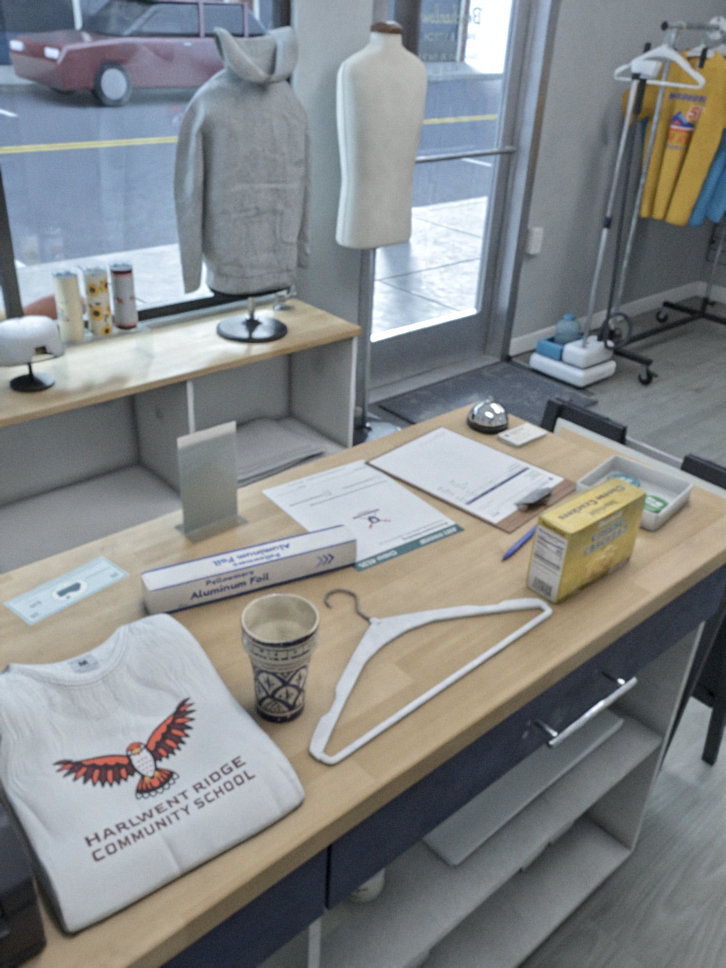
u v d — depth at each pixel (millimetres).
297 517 1395
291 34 2648
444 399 4087
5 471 2933
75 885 787
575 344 4272
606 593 1259
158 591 1140
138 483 3148
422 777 1016
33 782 878
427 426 1713
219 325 3107
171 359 2855
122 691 980
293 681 972
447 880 1398
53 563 1254
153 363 2817
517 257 4324
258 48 2651
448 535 1372
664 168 4182
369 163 3054
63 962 754
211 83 2639
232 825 859
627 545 1302
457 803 1113
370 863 1016
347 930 1316
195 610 1177
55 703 955
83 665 1005
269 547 1234
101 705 963
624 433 1876
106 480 3155
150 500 3050
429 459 1584
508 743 1145
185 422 2898
